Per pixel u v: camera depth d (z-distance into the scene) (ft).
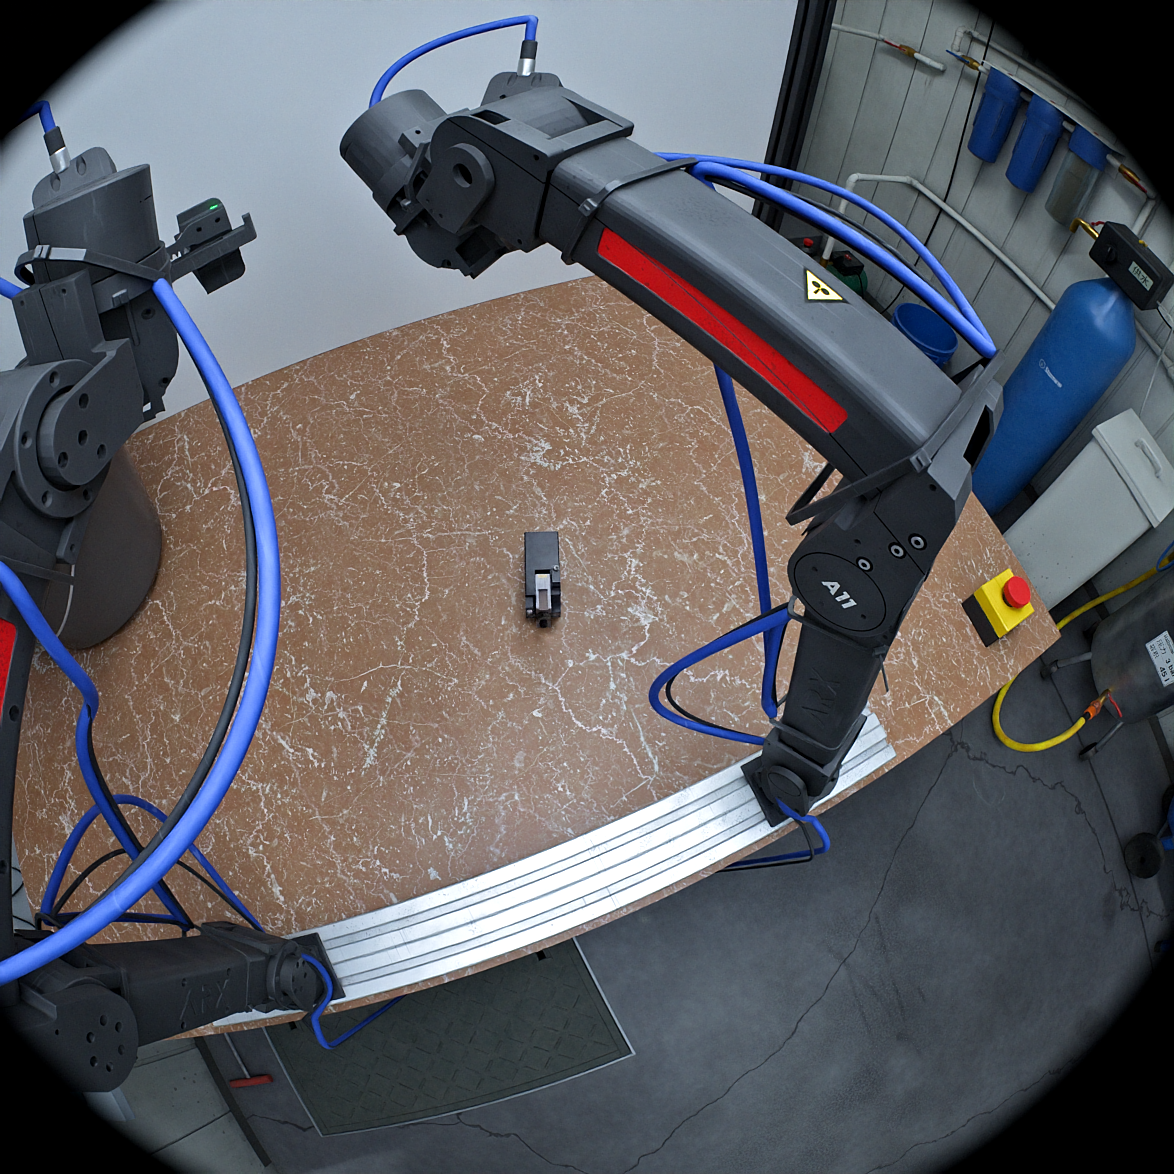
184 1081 2.761
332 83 1.706
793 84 2.248
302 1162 2.926
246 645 0.575
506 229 0.872
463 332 2.959
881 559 0.785
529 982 3.850
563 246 0.844
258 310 2.500
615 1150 3.178
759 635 2.292
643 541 2.455
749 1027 3.663
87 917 0.407
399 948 1.660
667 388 2.817
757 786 1.897
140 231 0.614
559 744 2.103
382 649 2.235
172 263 0.958
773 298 0.699
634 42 1.958
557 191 0.765
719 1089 3.422
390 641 2.249
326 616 2.284
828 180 6.634
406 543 2.427
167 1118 2.273
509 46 1.832
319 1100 3.263
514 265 2.932
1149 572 4.251
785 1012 3.705
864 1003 3.688
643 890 1.768
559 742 2.106
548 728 2.127
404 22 1.577
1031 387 4.320
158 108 1.423
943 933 3.903
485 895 1.772
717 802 1.894
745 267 0.709
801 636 1.158
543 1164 3.108
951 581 2.415
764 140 2.655
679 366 2.886
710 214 0.738
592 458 2.624
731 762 2.082
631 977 3.876
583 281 3.164
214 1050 3.342
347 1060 3.466
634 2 1.758
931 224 5.515
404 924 1.716
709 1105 3.356
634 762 2.080
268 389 2.794
